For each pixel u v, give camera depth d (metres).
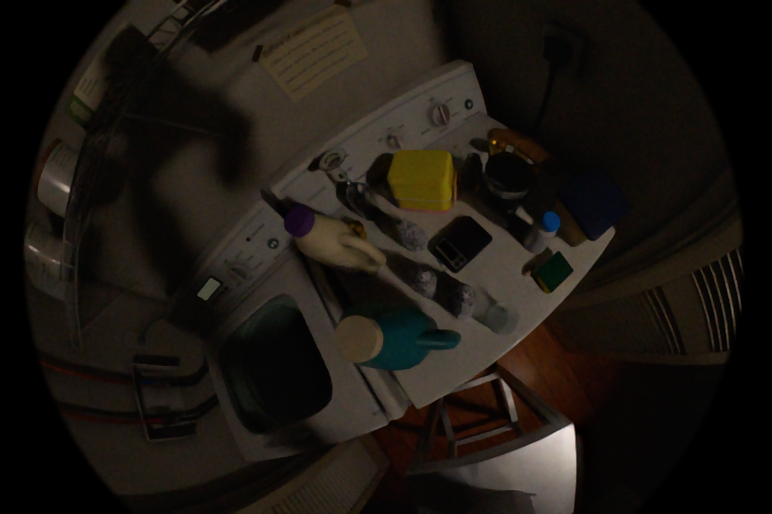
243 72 0.315
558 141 0.464
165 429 0.297
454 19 0.389
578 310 0.657
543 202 0.420
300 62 0.371
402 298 0.461
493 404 0.981
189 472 0.246
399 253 0.498
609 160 0.324
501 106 0.576
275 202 0.547
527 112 0.496
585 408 0.726
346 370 0.438
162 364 0.465
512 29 0.285
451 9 0.355
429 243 0.482
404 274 0.478
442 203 0.450
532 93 0.421
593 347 0.633
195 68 0.229
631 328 0.354
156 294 0.579
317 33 0.323
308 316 0.513
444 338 0.229
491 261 0.424
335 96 0.504
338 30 0.337
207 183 0.476
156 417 0.297
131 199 0.314
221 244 0.489
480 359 0.369
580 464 0.538
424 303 0.443
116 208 0.282
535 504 0.178
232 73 0.300
